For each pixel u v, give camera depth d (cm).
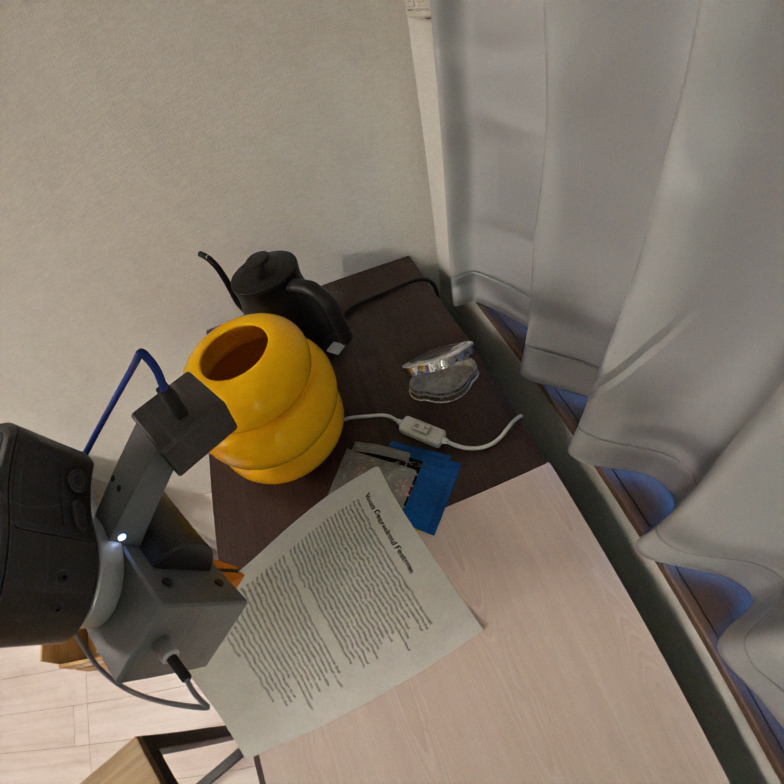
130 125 43.9
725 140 15.4
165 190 52.6
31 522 13.2
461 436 50.8
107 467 90.0
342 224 67.9
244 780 87.6
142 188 50.9
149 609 16.3
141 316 66.0
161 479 19.0
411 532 43.4
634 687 30.0
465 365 57.4
